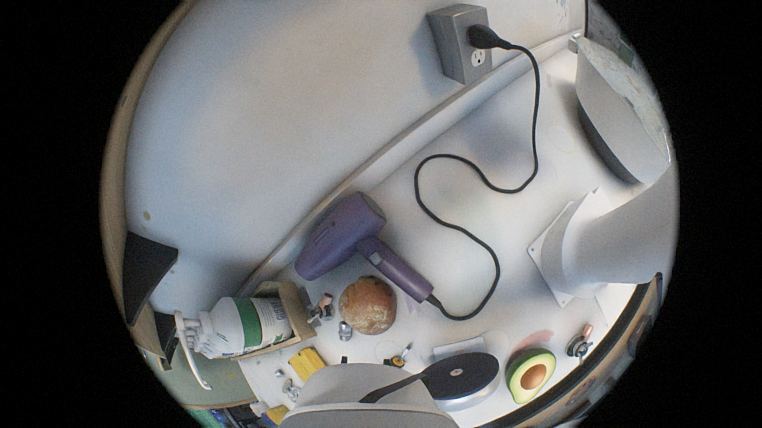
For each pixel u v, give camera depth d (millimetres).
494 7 137
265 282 299
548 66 269
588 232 113
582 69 112
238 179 191
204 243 209
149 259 85
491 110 309
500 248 239
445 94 277
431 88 253
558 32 192
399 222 318
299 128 199
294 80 148
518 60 250
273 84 138
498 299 216
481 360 152
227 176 176
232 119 134
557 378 99
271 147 193
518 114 282
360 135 262
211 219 195
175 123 79
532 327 174
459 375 137
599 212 123
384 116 257
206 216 185
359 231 266
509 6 132
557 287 157
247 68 105
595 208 128
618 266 52
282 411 222
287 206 285
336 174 298
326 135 230
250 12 57
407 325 256
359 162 306
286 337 281
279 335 262
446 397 102
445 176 310
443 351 216
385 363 94
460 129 325
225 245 249
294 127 193
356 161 300
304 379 237
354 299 245
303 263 285
